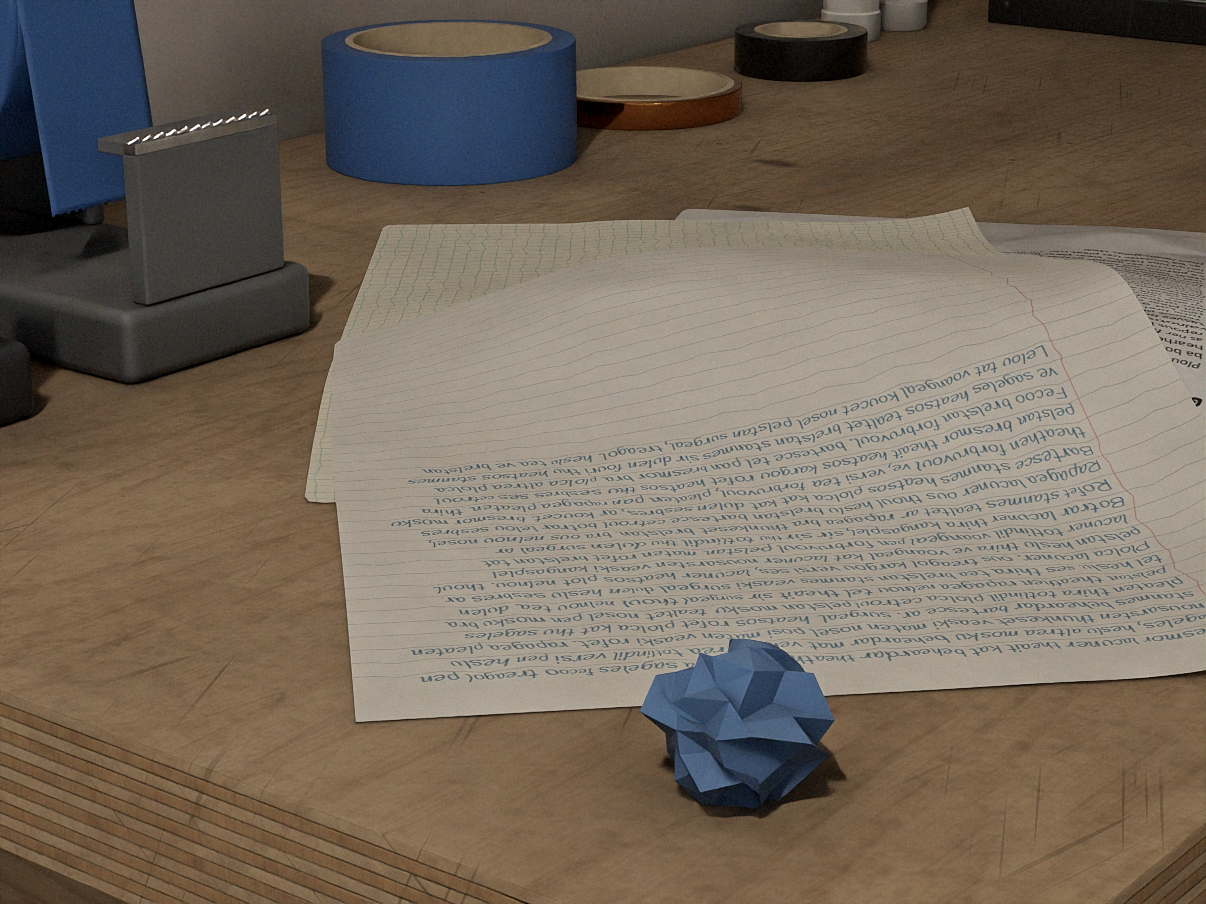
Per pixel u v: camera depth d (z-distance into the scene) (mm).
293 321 787
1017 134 1077
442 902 469
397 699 530
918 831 474
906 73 1213
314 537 623
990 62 1240
